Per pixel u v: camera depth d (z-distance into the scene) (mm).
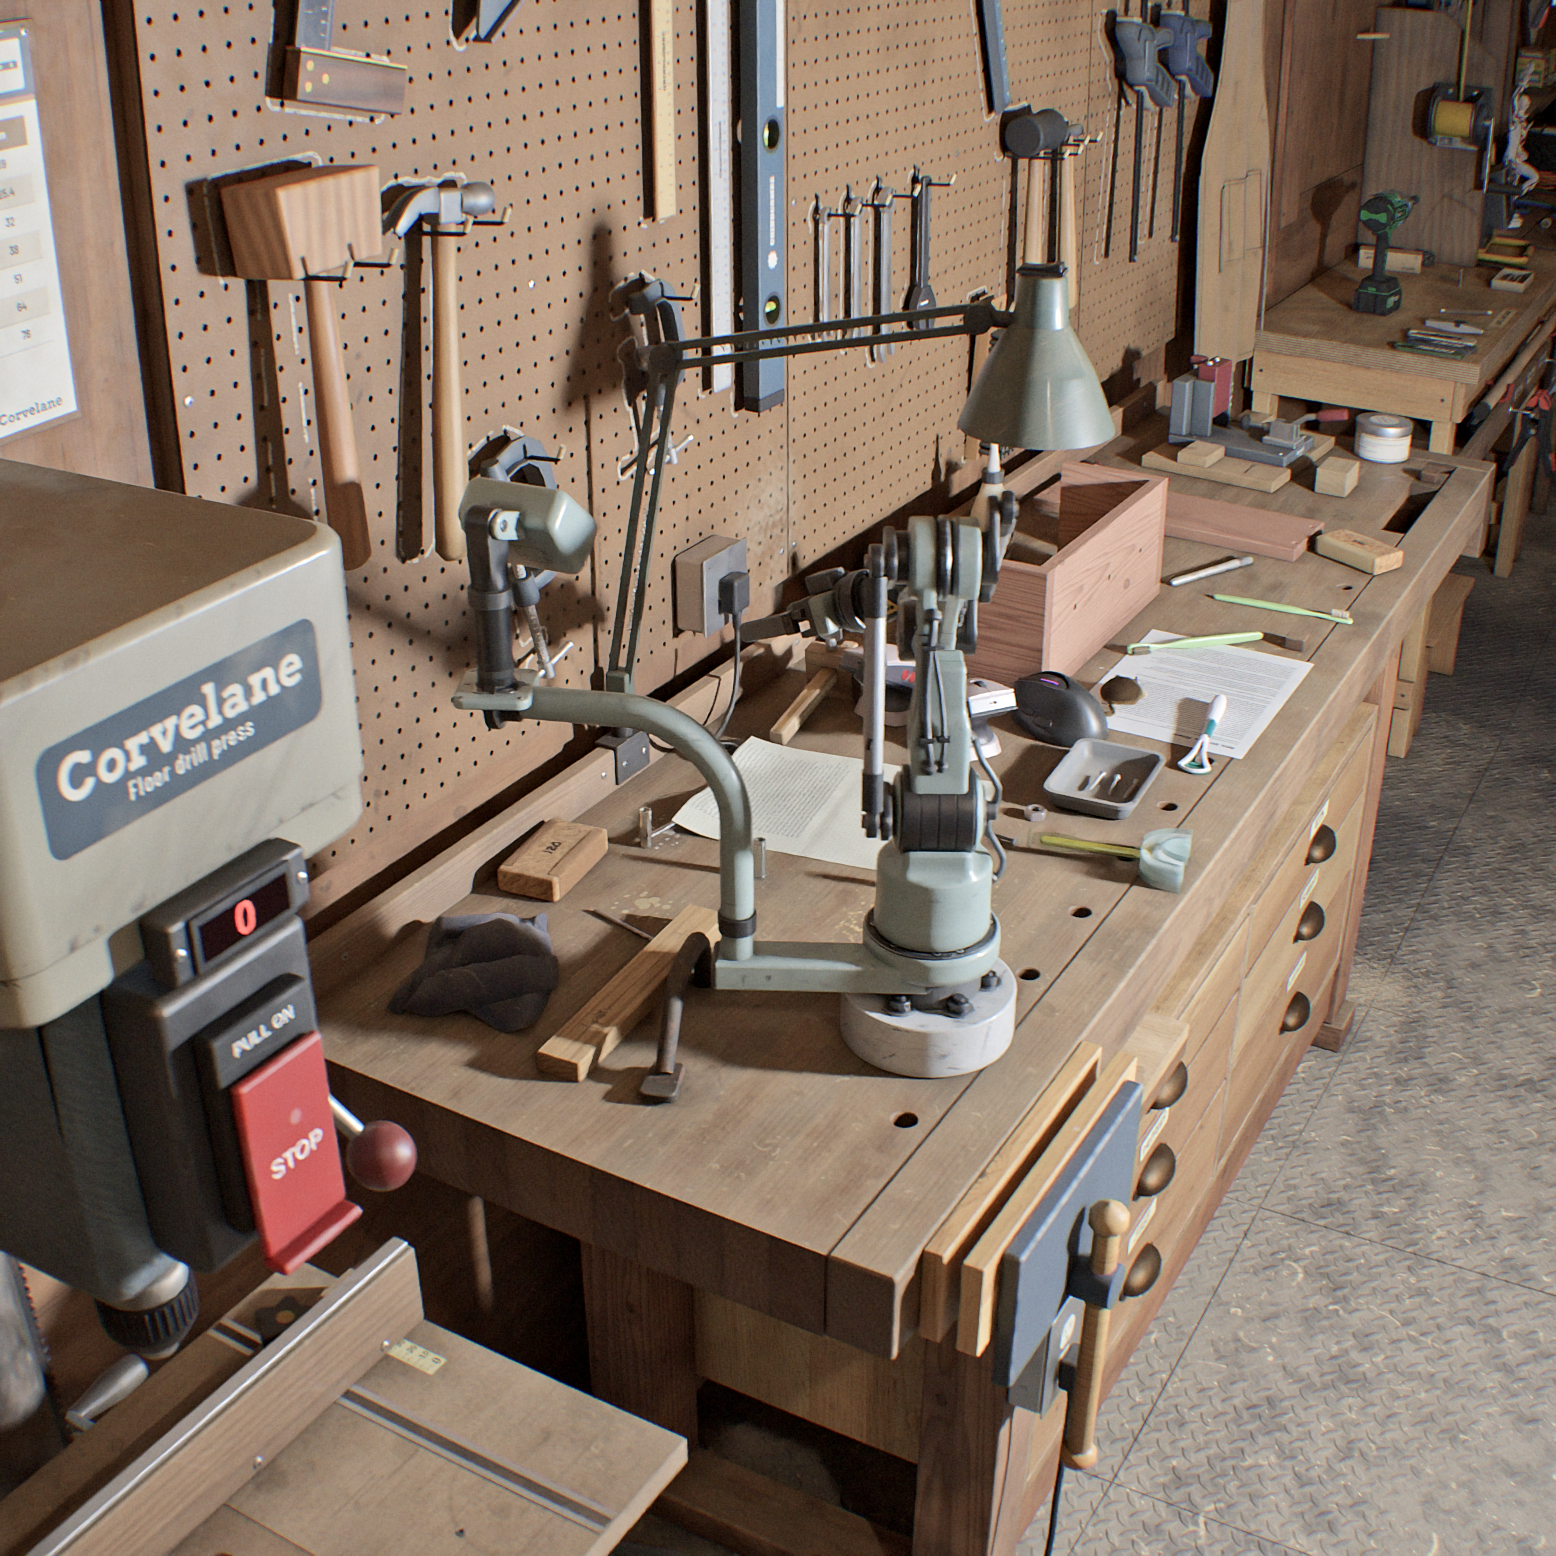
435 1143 1513
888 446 2431
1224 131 3191
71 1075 743
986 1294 1331
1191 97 3016
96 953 698
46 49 1213
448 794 1823
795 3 1989
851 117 2153
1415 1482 2211
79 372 1312
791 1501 2159
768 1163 1424
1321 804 2540
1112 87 2840
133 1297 884
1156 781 1980
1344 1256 2595
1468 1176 2742
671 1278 2070
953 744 1441
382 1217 1877
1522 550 5175
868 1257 1327
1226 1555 2125
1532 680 4370
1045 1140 1477
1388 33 4293
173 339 1352
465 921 1690
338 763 796
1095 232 2904
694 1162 1426
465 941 1626
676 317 1880
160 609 694
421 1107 1503
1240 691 2180
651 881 1804
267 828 766
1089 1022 1586
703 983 1644
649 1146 1443
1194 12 3096
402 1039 1571
